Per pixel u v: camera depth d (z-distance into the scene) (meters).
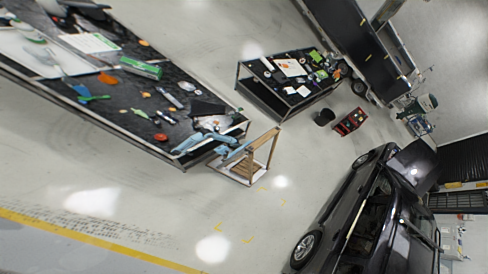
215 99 2.196
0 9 1.278
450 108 8.391
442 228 5.481
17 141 1.620
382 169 3.258
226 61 3.232
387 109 7.364
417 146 3.761
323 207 3.666
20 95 1.704
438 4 5.747
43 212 1.597
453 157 8.490
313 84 3.545
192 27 3.010
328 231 2.592
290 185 3.319
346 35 4.537
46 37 1.448
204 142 1.975
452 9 5.718
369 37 4.314
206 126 2.037
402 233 2.238
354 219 2.485
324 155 4.144
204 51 3.020
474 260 4.585
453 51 6.591
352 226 2.388
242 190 2.745
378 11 4.089
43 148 1.698
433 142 10.269
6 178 1.532
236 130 2.688
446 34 6.275
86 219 1.735
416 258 2.246
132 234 1.896
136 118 1.666
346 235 2.302
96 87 1.556
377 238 2.052
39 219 1.574
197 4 3.199
